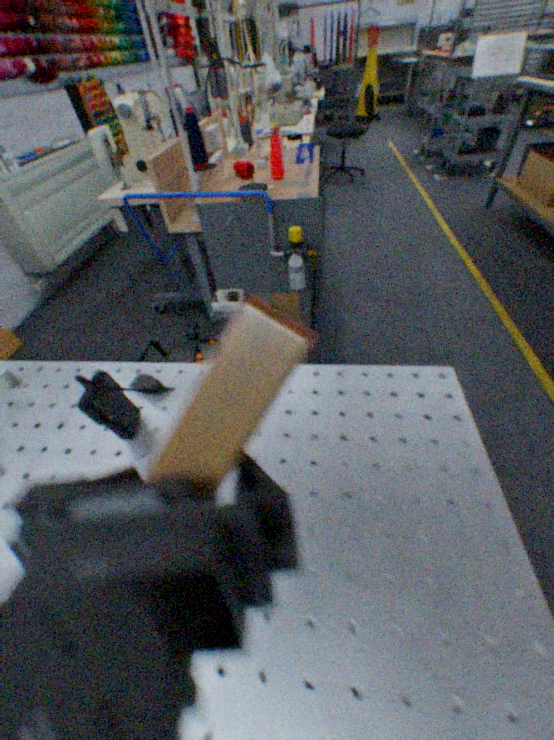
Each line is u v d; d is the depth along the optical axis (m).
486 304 1.912
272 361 0.160
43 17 2.164
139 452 0.562
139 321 2.106
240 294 1.027
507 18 6.574
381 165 4.088
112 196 1.563
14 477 0.549
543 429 1.308
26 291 2.250
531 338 1.679
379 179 3.708
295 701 0.333
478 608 0.373
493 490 0.465
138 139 1.563
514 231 2.526
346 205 3.229
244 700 0.337
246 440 0.166
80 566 0.117
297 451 0.536
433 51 5.298
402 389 0.609
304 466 0.516
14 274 2.161
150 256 2.791
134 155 1.616
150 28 3.503
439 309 1.918
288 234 0.899
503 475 1.191
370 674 0.343
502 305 1.892
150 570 0.111
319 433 0.557
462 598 0.381
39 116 2.341
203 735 0.323
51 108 2.442
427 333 1.778
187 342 1.907
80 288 2.493
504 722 0.312
